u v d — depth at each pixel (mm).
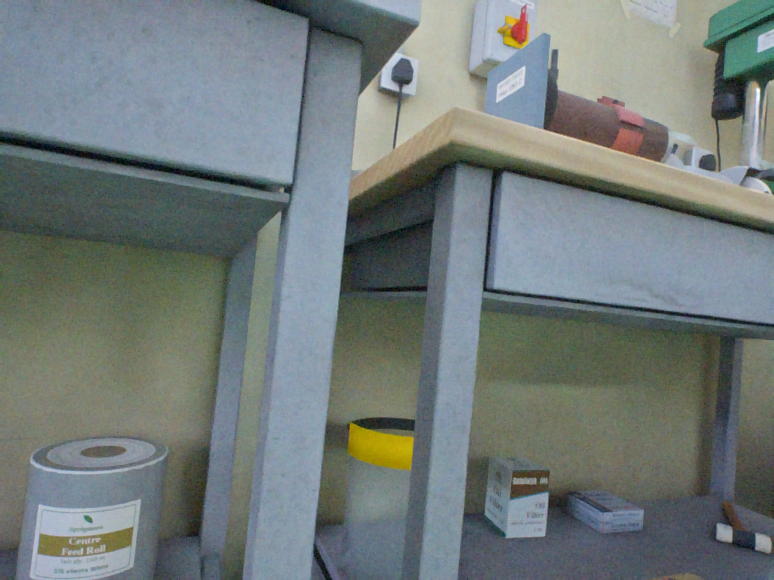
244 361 1012
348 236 861
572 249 531
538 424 1296
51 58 291
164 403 955
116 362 924
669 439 1482
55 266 887
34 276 875
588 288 539
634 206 566
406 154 543
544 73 686
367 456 836
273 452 354
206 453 984
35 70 288
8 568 767
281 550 356
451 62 1200
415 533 493
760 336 1032
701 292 608
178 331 965
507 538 1044
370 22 357
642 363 1440
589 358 1364
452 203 494
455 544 490
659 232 581
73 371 898
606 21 1392
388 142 1136
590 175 508
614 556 1007
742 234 638
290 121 345
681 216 595
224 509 914
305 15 356
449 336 489
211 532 905
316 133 367
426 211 573
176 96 317
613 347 1398
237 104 332
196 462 977
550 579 891
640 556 1019
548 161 486
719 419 1482
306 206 364
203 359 982
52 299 886
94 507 679
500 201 498
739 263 636
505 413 1257
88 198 422
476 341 501
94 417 910
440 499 484
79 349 901
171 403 960
